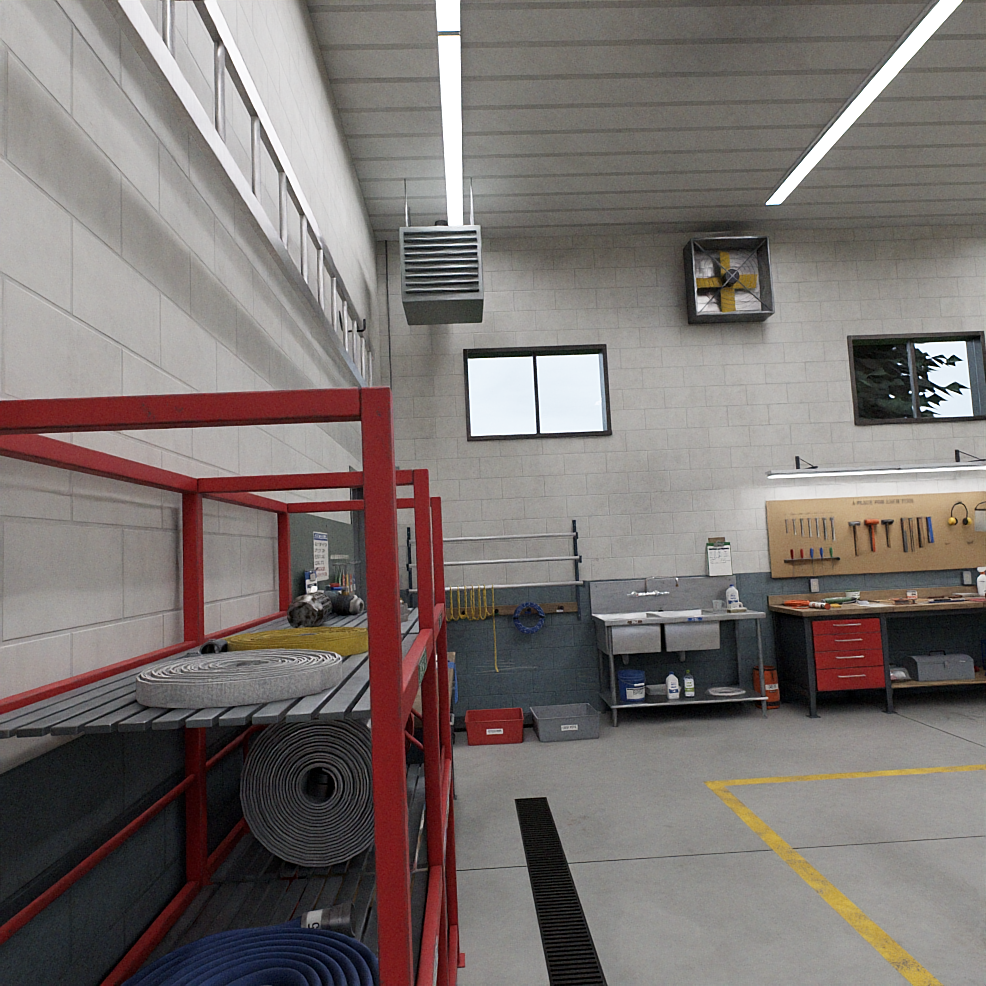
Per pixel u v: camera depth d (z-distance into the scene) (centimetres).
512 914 300.4
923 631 681.5
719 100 496.3
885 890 305.9
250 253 263.4
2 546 115.4
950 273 712.4
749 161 578.2
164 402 93.4
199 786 178.6
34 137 129.3
